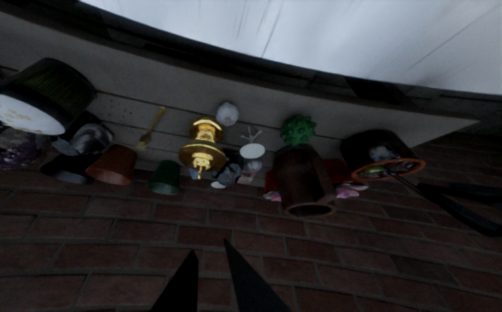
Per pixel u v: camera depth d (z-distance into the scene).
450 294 0.605
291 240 0.589
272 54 0.195
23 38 0.247
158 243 0.506
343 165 0.417
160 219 0.545
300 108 0.299
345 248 0.615
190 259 0.082
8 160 0.329
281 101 0.288
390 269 0.606
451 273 0.649
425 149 1.073
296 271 0.537
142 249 0.490
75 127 0.330
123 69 0.264
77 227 0.494
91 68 0.270
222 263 0.508
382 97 0.384
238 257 0.070
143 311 0.423
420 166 0.296
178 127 0.374
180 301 0.065
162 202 0.578
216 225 0.567
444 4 0.163
